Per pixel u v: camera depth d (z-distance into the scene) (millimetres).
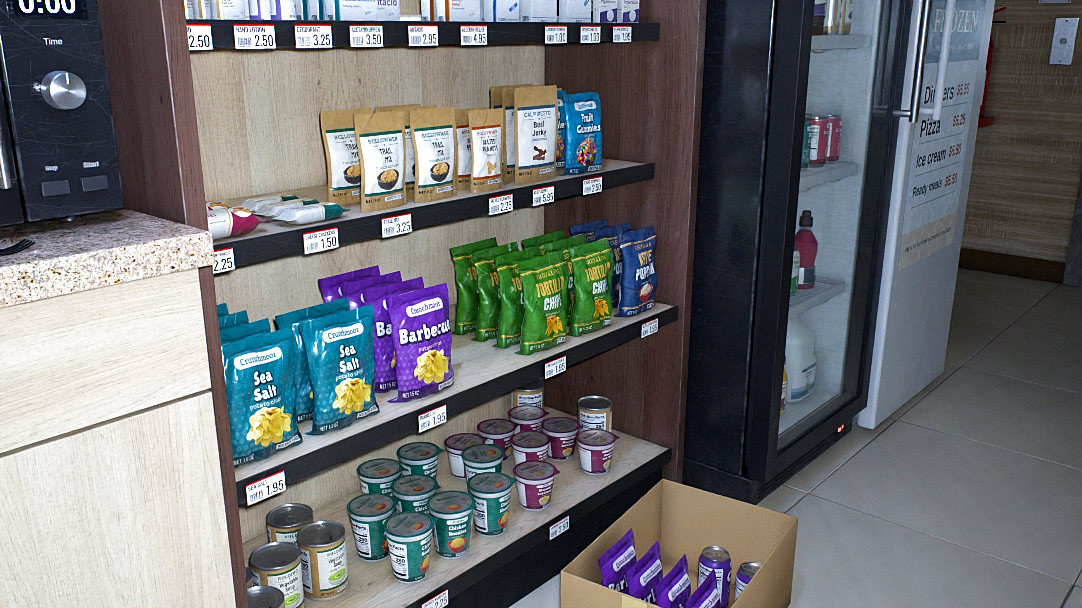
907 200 2421
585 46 2099
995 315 3747
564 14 1770
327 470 1922
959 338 3469
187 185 1115
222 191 1615
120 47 1134
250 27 1234
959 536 2118
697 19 1896
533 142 1772
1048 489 2334
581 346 1830
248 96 1618
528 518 1883
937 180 2575
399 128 1534
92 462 1019
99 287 958
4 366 929
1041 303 3913
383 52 1823
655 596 1598
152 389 1056
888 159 2317
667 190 2038
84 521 1025
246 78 1608
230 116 1599
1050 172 4146
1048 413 2795
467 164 1701
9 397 939
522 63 2132
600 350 1884
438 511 1704
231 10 1243
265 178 1676
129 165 1189
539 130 1775
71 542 1018
